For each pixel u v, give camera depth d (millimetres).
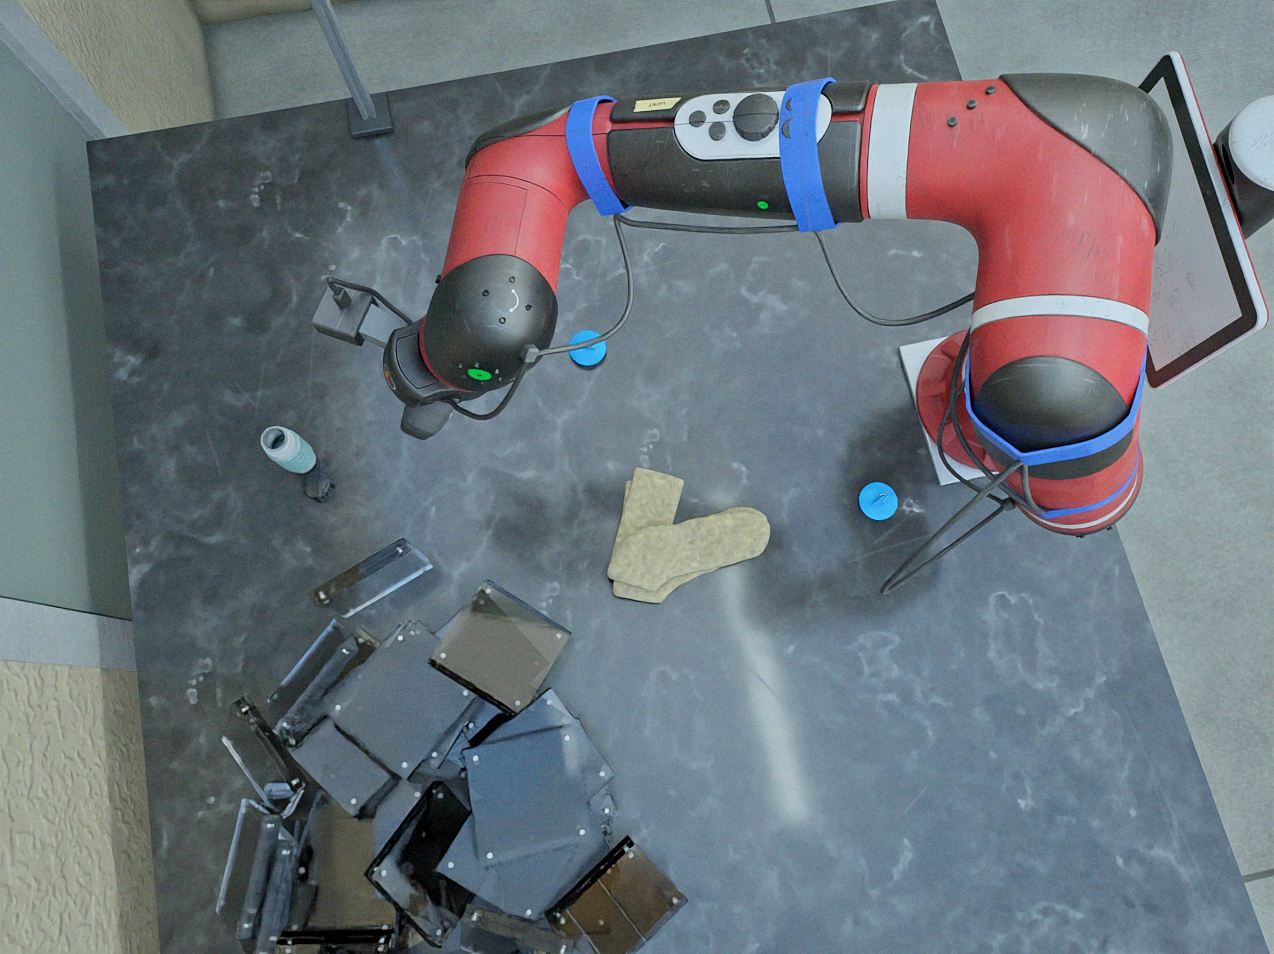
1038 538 1281
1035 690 1231
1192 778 1209
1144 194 569
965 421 1265
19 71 1495
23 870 1087
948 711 1222
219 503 1269
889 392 1327
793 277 1367
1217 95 2459
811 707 1220
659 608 1247
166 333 1326
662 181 681
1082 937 1161
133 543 1253
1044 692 1231
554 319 712
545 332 700
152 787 1180
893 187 630
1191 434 2234
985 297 602
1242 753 2059
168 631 1226
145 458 1282
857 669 1233
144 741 1193
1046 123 582
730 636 1240
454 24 2465
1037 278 572
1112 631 1252
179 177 1385
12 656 1140
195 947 1138
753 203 671
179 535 1257
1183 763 1213
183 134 1402
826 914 1160
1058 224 571
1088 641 1248
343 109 1418
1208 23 2512
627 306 730
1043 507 764
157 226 1365
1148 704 1230
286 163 1394
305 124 1410
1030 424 585
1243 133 729
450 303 680
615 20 2479
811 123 626
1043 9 2513
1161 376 881
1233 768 2051
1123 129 568
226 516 1265
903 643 1242
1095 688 1234
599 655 1230
